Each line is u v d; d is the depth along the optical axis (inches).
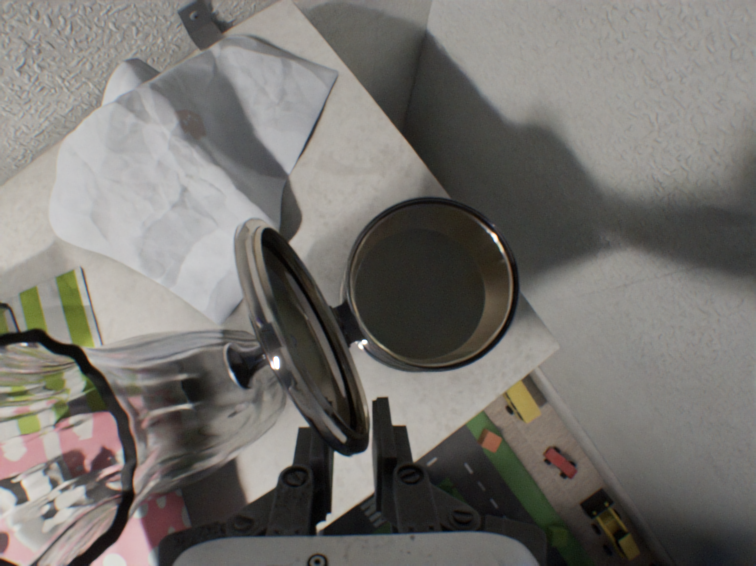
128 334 11.71
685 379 20.60
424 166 12.81
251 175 12.04
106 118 9.31
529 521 39.85
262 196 11.63
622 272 20.43
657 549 38.06
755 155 11.06
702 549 29.81
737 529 23.42
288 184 12.54
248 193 11.12
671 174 14.38
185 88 10.87
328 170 12.66
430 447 11.69
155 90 10.00
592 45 13.91
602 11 12.66
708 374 18.71
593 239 20.97
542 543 4.76
